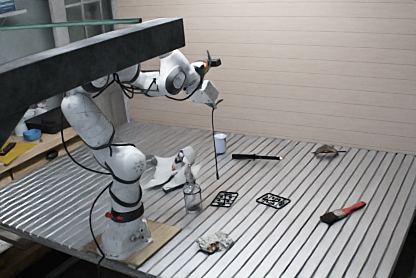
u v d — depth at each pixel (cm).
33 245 301.6
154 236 189.1
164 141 287.5
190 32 282.2
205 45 280.2
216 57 279.2
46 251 306.5
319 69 251.0
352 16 233.1
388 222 185.5
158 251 181.4
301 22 247.2
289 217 196.6
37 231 200.6
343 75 245.6
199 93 202.3
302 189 217.9
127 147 171.5
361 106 246.3
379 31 228.9
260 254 174.4
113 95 397.5
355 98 246.5
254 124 281.7
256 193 218.6
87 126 161.7
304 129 266.9
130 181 172.8
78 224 205.4
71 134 307.8
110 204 219.3
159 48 38.0
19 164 281.0
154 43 37.4
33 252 296.0
